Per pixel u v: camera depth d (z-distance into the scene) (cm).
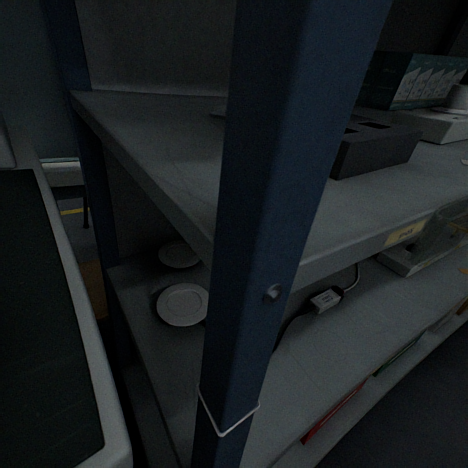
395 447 98.6
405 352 113.5
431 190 29.5
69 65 47.2
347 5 9.0
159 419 83.5
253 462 42.3
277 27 9.4
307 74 9.5
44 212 28.5
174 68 58.5
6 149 34.6
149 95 55.6
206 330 21.1
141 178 27.4
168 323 57.0
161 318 60.0
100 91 51.6
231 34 61.8
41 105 58.3
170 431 44.0
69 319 18.8
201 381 24.7
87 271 118.6
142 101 50.1
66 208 192.7
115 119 38.2
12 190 31.3
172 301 60.2
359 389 97.4
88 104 42.6
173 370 51.3
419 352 114.6
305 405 49.4
